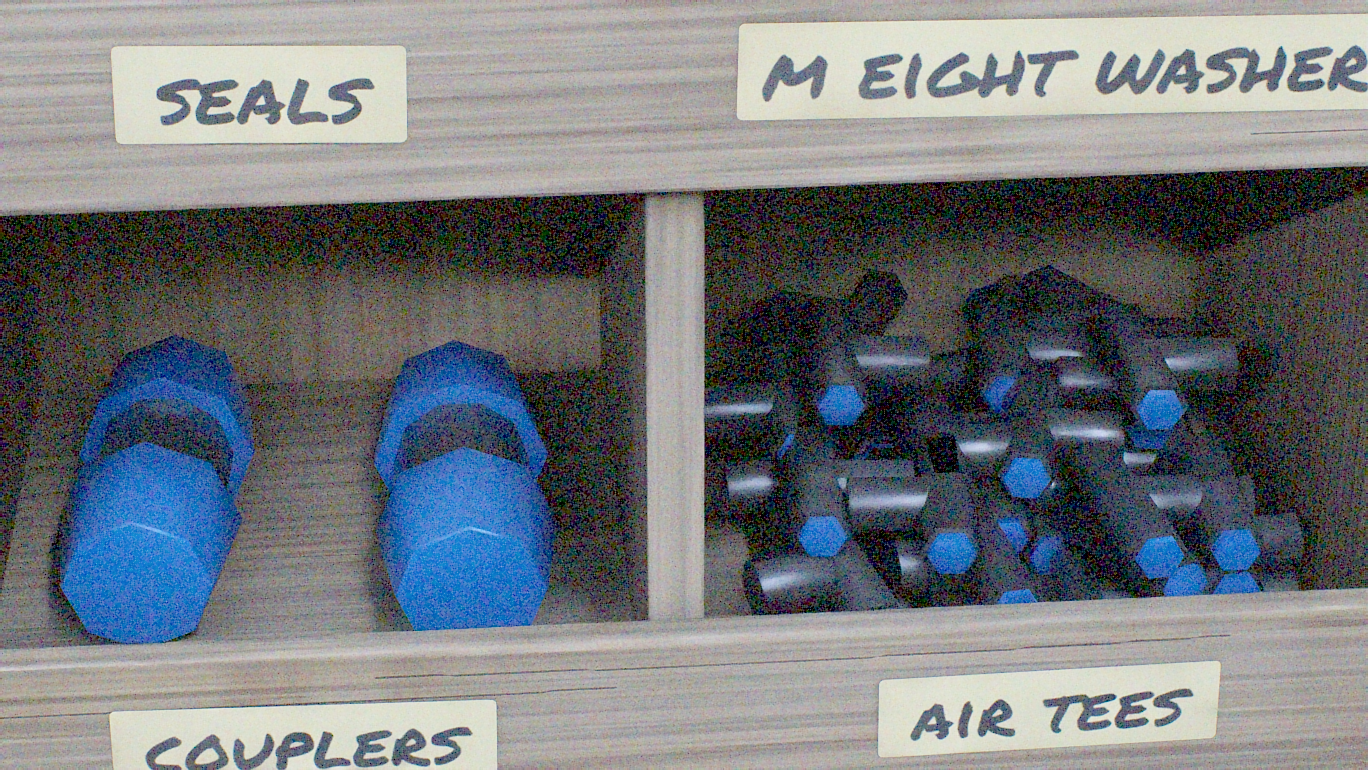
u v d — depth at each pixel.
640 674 0.692
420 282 0.852
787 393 0.776
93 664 0.681
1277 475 0.794
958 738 0.706
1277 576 0.750
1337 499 0.741
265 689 0.687
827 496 0.733
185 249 0.842
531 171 0.635
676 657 0.691
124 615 0.738
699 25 0.624
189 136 0.626
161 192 0.631
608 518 0.800
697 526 0.687
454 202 0.842
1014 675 0.699
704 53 0.626
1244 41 0.633
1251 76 0.637
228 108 0.624
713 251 0.854
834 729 0.703
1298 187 0.763
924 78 0.632
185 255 0.843
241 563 0.782
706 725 0.700
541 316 0.859
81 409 0.849
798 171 0.640
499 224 0.846
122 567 0.732
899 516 0.737
